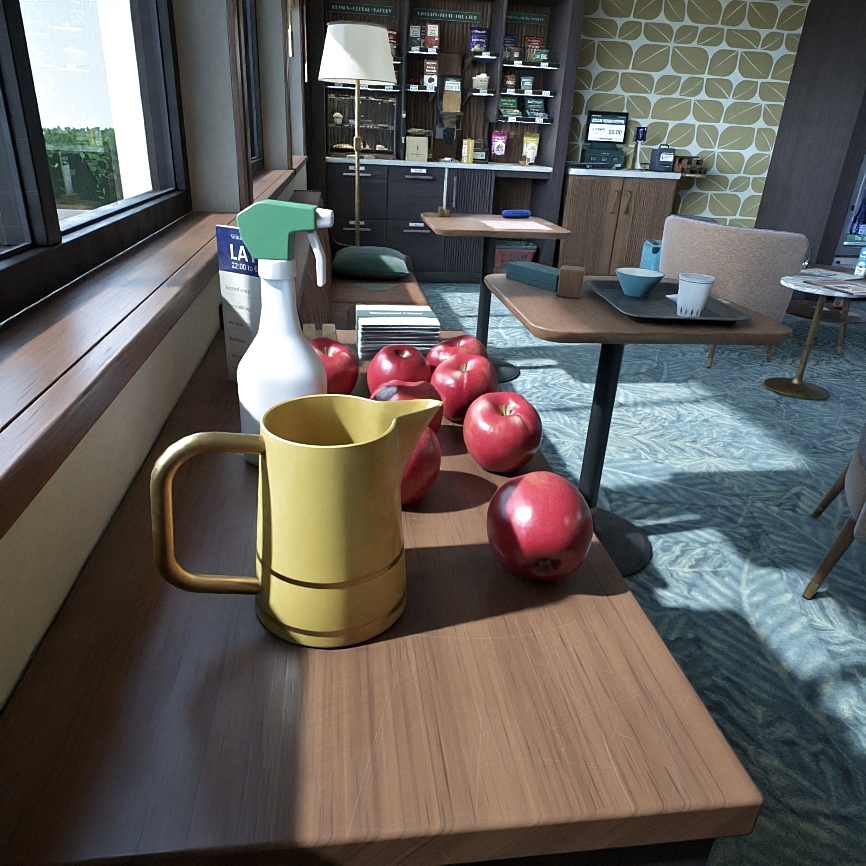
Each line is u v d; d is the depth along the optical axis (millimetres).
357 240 3736
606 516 2113
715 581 1858
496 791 365
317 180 4860
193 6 1285
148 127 1322
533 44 5054
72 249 778
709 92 5470
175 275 835
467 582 534
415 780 369
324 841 337
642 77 5356
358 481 421
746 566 1932
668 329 1455
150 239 1074
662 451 2628
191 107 1356
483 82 4865
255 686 425
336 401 488
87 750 377
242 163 1412
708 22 5249
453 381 791
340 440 504
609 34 5195
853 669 1566
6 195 701
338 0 4845
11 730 386
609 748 395
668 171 5274
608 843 366
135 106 1343
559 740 398
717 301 1639
